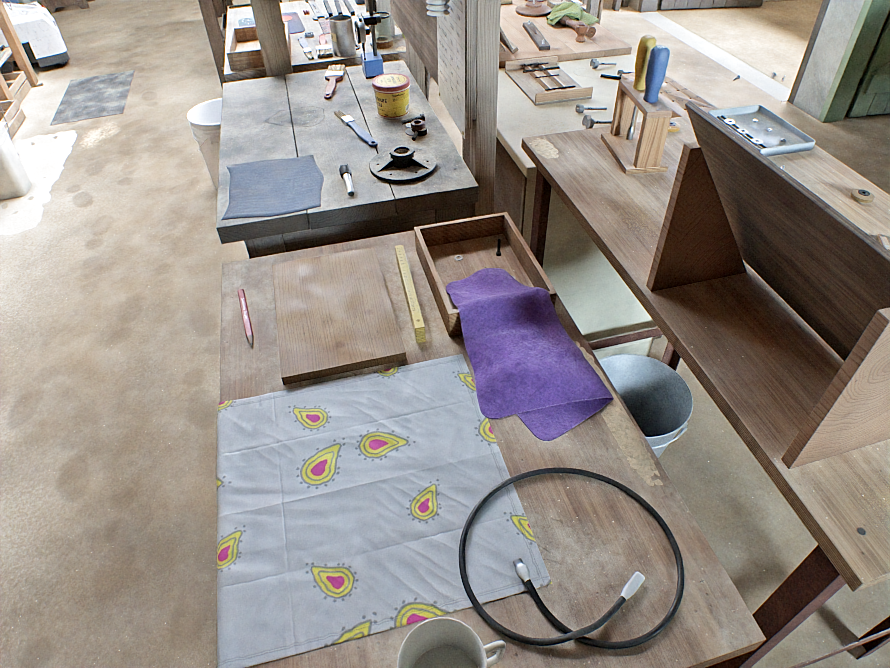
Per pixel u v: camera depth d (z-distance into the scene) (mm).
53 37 4135
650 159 1162
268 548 735
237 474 813
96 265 2500
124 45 4607
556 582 699
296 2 2338
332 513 769
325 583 703
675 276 911
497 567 713
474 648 604
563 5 2100
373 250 1150
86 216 2784
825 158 1222
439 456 829
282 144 1414
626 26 4624
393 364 958
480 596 688
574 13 2026
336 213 1211
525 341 943
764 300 901
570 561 717
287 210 1200
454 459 824
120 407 1934
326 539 743
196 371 2044
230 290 1101
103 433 1858
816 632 1384
